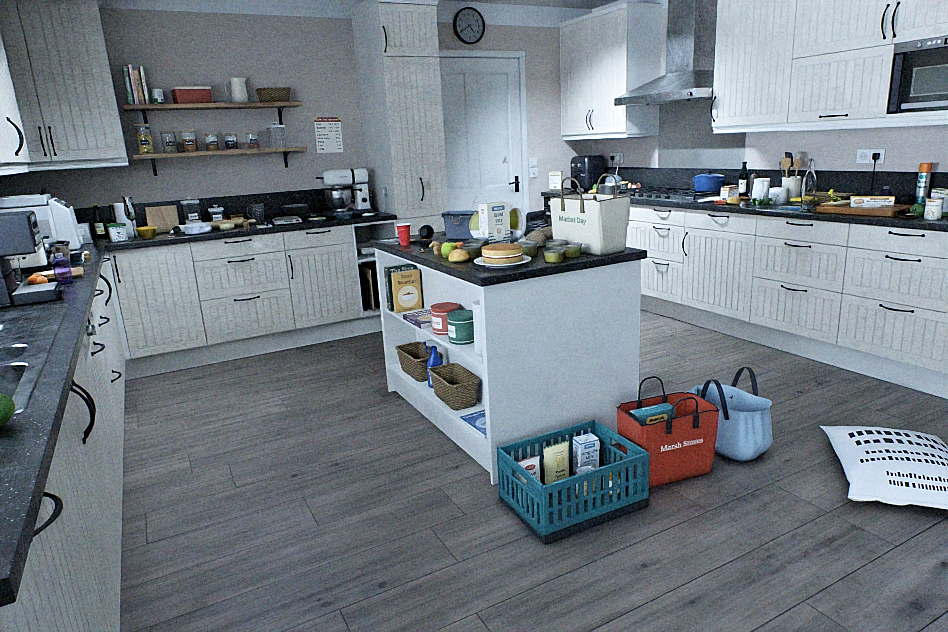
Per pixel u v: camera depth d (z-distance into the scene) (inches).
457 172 219.27
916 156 143.87
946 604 73.93
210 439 126.83
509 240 122.06
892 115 133.31
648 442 98.25
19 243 89.17
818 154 164.22
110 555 71.77
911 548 83.87
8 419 49.21
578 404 109.96
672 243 183.30
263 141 186.51
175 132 175.09
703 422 101.06
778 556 83.67
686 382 142.91
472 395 118.25
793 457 108.33
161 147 174.23
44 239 131.16
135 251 155.81
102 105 153.53
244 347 176.23
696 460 102.64
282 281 174.62
